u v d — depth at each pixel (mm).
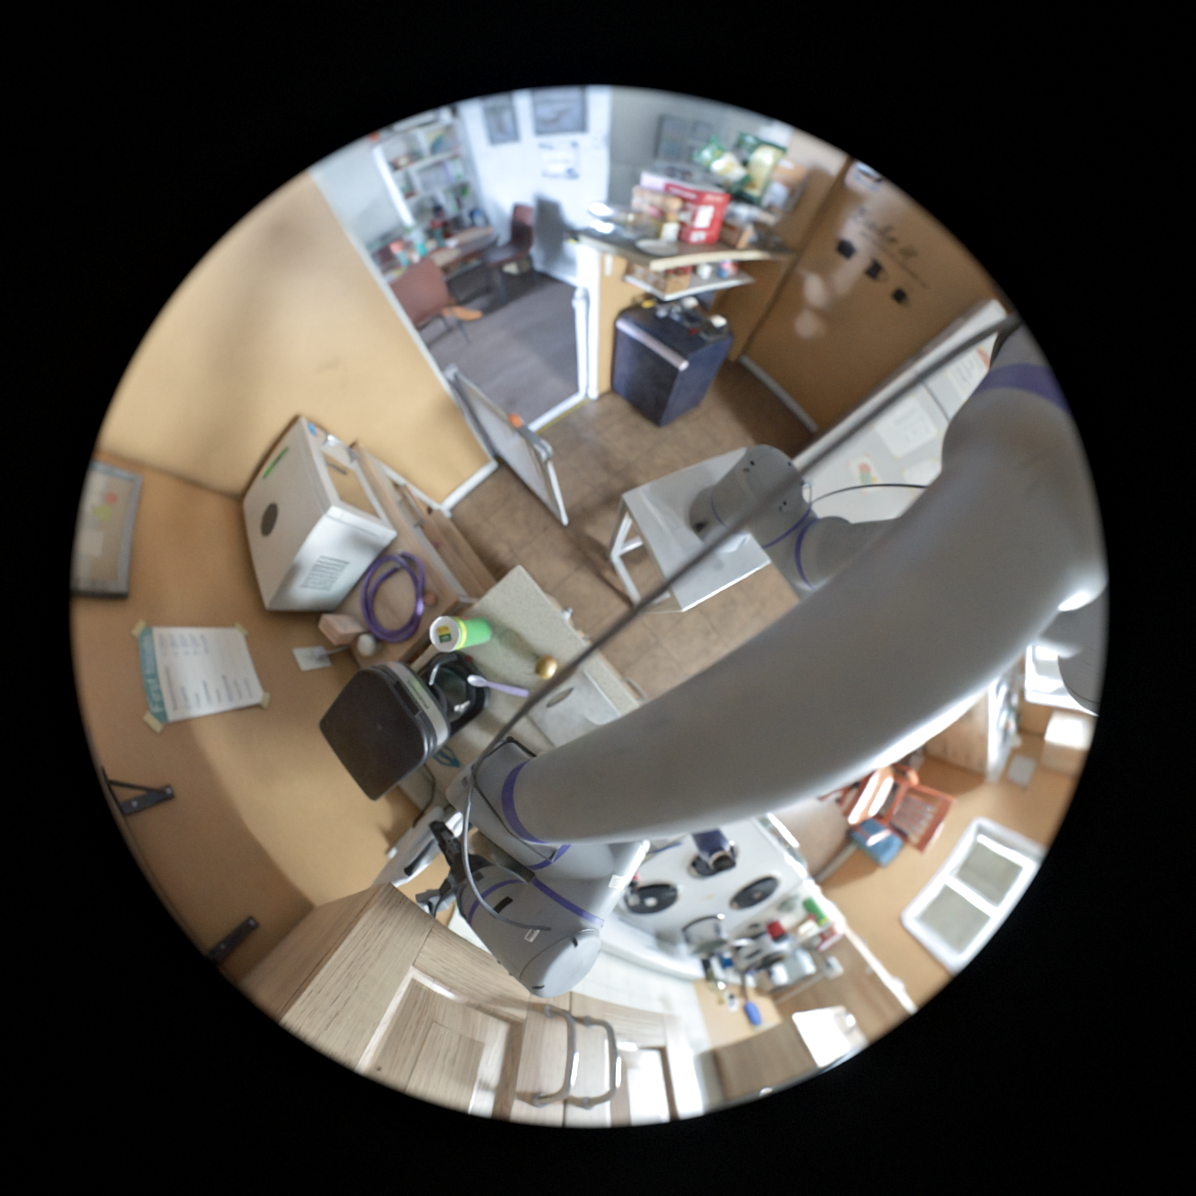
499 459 1613
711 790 95
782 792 80
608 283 792
